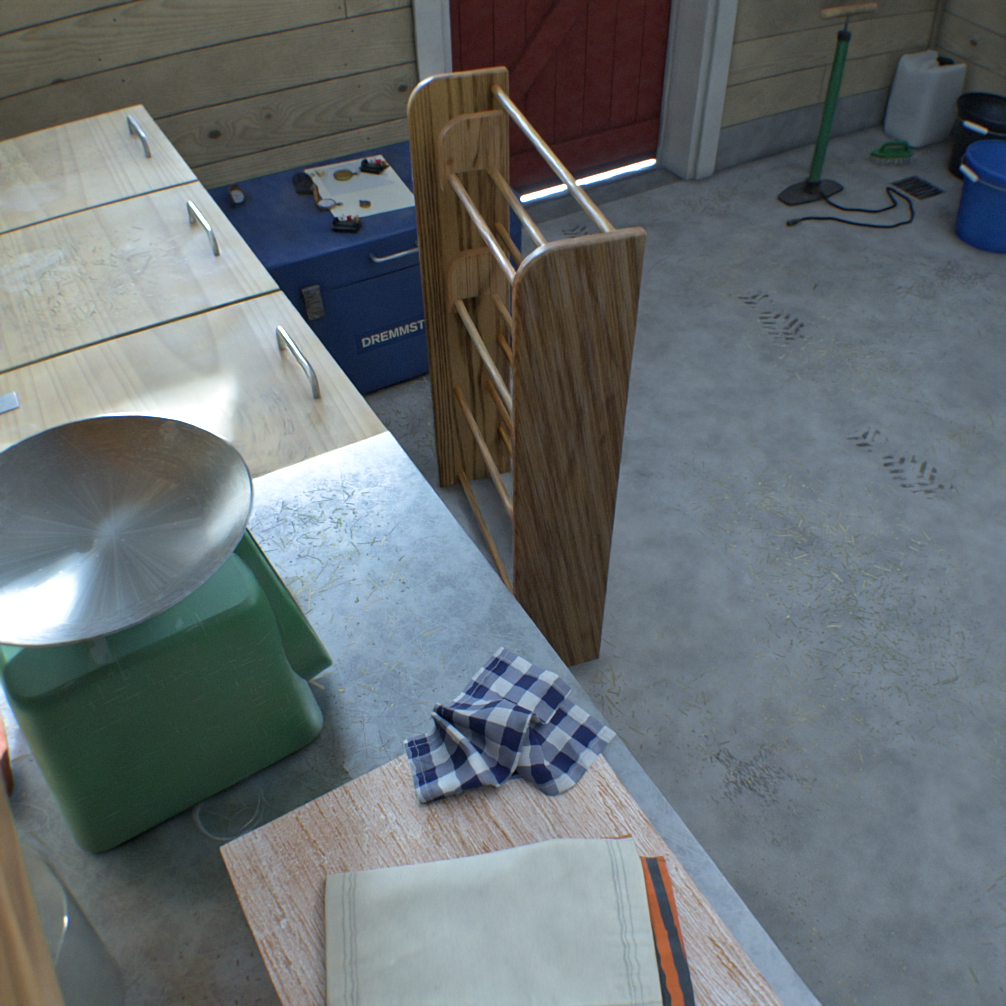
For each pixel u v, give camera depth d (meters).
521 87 2.918
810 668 1.843
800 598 1.968
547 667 0.826
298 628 0.701
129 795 0.686
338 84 2.462
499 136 1.587
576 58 2.972
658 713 1.772
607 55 3.023
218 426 1.136
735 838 1.598
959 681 1.819
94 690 0.617
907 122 3.473
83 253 1.428
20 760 0.763
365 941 0.646
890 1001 1.400
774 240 3.015
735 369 2.533
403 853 0.707
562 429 1.386
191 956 0.654
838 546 2.072
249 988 0.639
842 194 3.237
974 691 1.802
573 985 0.624
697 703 1.787
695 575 2.014
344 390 1.186
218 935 0.665
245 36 2.264
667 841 0.714
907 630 1.908
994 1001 1.387
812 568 2.027
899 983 1.420
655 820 0.725
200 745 0.699
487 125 1.567
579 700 0.802
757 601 1.963
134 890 0.688
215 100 2.326
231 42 2.259
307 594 0.887
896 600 1.963
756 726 1.752
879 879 1.543
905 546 2.071
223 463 0.680
